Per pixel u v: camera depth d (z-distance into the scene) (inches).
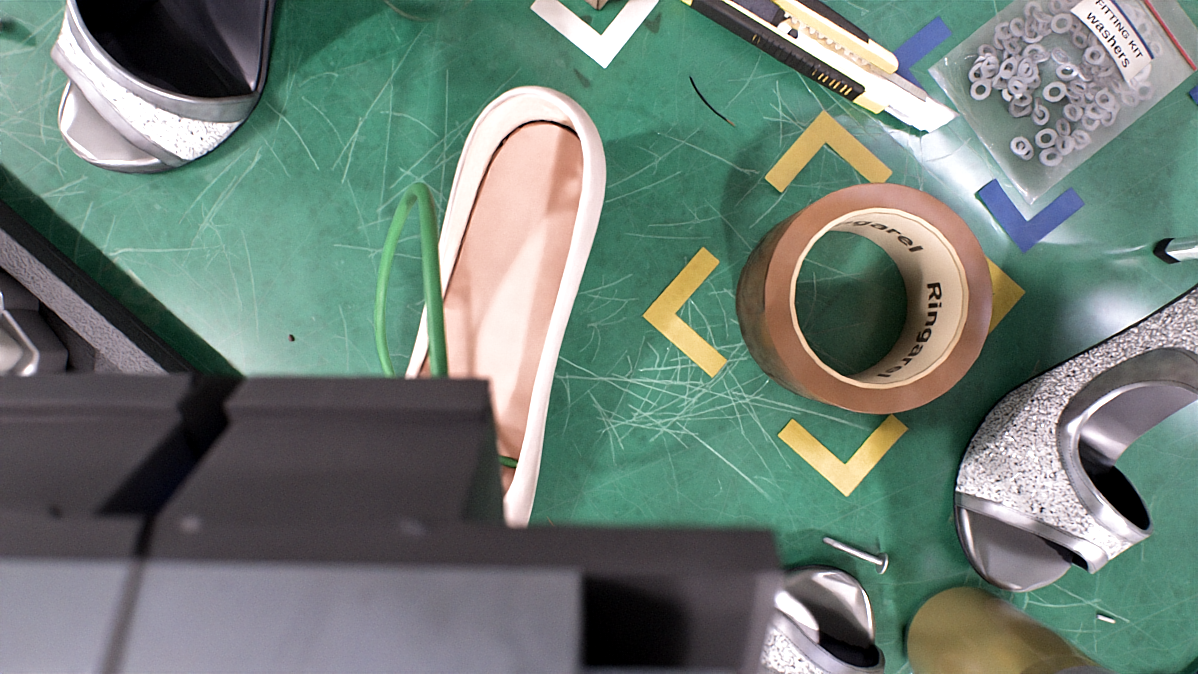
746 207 12.64
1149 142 12.82
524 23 12.52
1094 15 12.16
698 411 12.64
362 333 12.48
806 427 12.69
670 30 12.59
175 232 12.39
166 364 11.67
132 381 2.41
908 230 11.31
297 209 12.44
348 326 12.47
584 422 12.59
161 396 2.33
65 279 11.55
